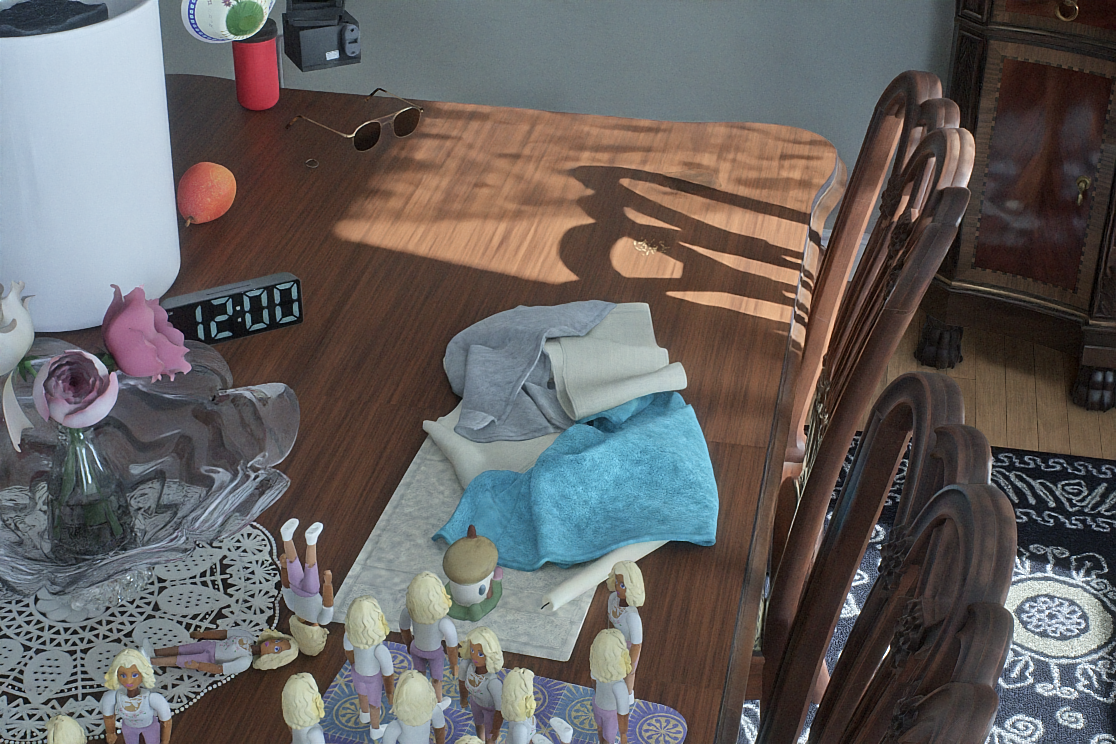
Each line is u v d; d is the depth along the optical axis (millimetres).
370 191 2352
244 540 1695
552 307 2052
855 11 3472
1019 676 2690
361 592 1625
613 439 1742
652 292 2121
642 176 2396
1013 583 2883
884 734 1450
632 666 1469
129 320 1519
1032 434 3268
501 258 2192
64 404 1450
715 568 1666
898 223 2023
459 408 1894
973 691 1199
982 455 1441
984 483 1430
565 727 1284
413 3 3651
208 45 3797
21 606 1611
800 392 2364
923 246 1765
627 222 2278
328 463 1810
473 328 1987
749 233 2254
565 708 1498
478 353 1928
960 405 1515
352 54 2714
